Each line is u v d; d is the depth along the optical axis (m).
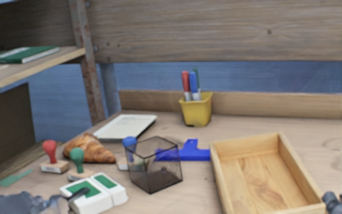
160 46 1.320
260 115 1.179
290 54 1.139
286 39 1.131
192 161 0.980
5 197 0.644
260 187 0.806
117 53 1.404
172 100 1.299
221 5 1.188
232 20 1.187
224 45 1.221
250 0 1.145
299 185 0.780
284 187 0.792
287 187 0.791
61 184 0.955
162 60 1.332
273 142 0.927
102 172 0.988
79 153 0.930
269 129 1.087
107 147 1.123
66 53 1.310
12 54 1.360
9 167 1.373
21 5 1.546
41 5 1.498
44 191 0.932
